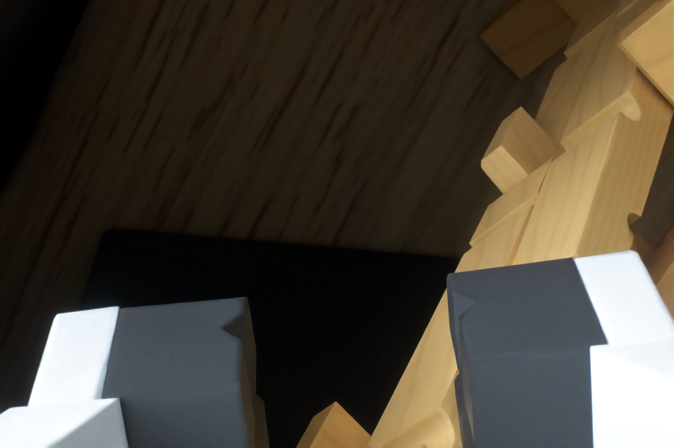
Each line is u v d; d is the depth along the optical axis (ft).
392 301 0.841
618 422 0.331
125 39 0.847
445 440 0.396
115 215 0.898
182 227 0.889
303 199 0.861
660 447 0.321
